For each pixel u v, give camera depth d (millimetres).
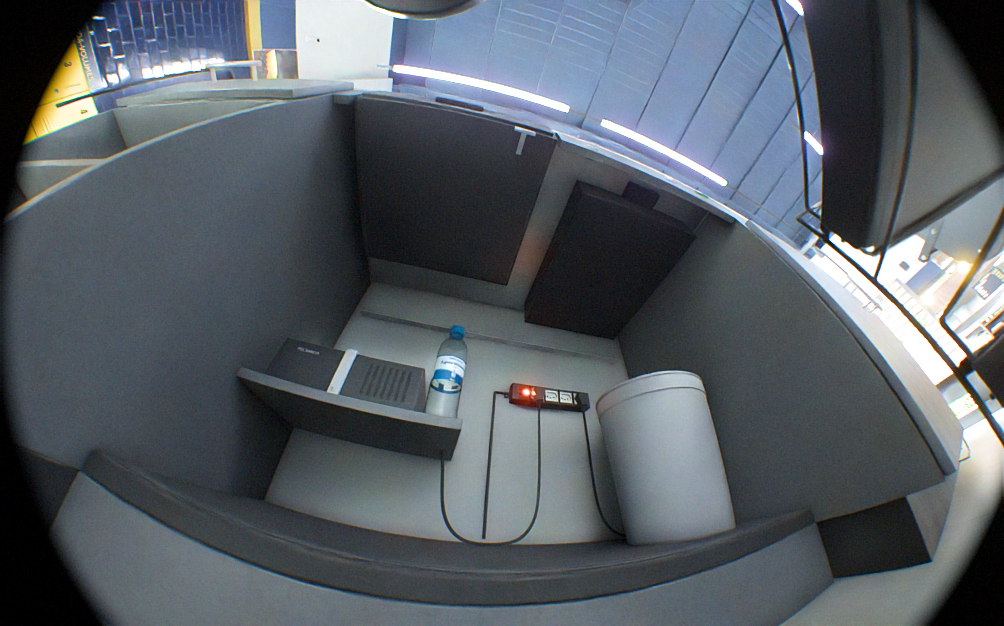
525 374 788
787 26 3278
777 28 3402
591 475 572
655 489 366
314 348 413
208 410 259
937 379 1023
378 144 465
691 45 4248
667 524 324
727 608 163
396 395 406
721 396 512
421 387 444
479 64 5021
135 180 122
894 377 202
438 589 151
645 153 6417
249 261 314
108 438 114
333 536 233
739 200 7042
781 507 307
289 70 2149
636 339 893
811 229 192
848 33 55
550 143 469
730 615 157
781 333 403
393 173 513
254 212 300
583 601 164
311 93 326
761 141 5585
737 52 4105
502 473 575
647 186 614
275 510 296
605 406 527
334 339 664
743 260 517
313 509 404
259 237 324
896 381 198
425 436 422
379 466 508
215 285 258
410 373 440
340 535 254
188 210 193
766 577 186
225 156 220
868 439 216
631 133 3084
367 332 731
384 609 131
